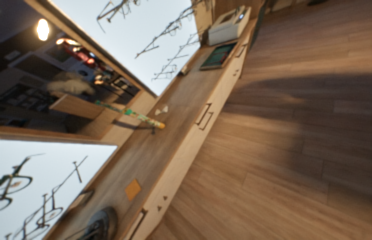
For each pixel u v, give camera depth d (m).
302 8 1.651
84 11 0.280
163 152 0.447
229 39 0.722
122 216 0.369
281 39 1.466
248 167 0.822
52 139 0.342
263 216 0.653
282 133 0.850
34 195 0.341
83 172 0.443
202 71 0.671
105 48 0.345
